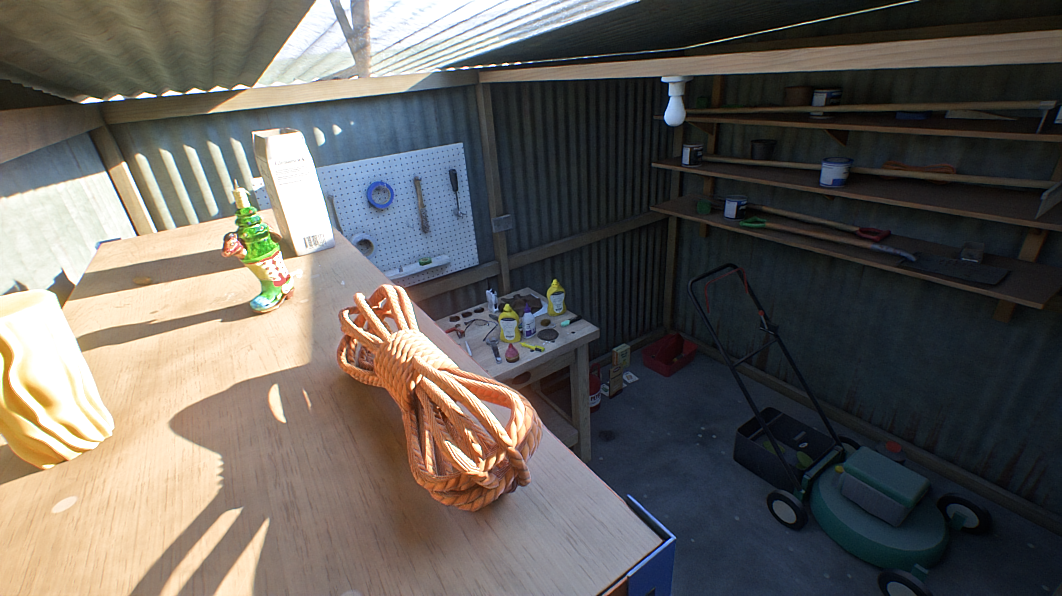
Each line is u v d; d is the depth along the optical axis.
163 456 0.364
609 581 0.250
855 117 2.027
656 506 2.321
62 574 0.280
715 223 2.537
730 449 2.610
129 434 0.391
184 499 0.324
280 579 0.266
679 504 2.321
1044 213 1.572
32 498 0.336
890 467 1.965
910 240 2.117
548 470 0.321
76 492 0.338
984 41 0.770
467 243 2.357
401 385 0.332
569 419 2.605
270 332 0.533
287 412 0.401
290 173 0.710
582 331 2.206
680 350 3.438
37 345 0.331
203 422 0.398
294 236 0.742
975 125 1.658
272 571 0.271
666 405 2.975
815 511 2.145
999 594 1.841
